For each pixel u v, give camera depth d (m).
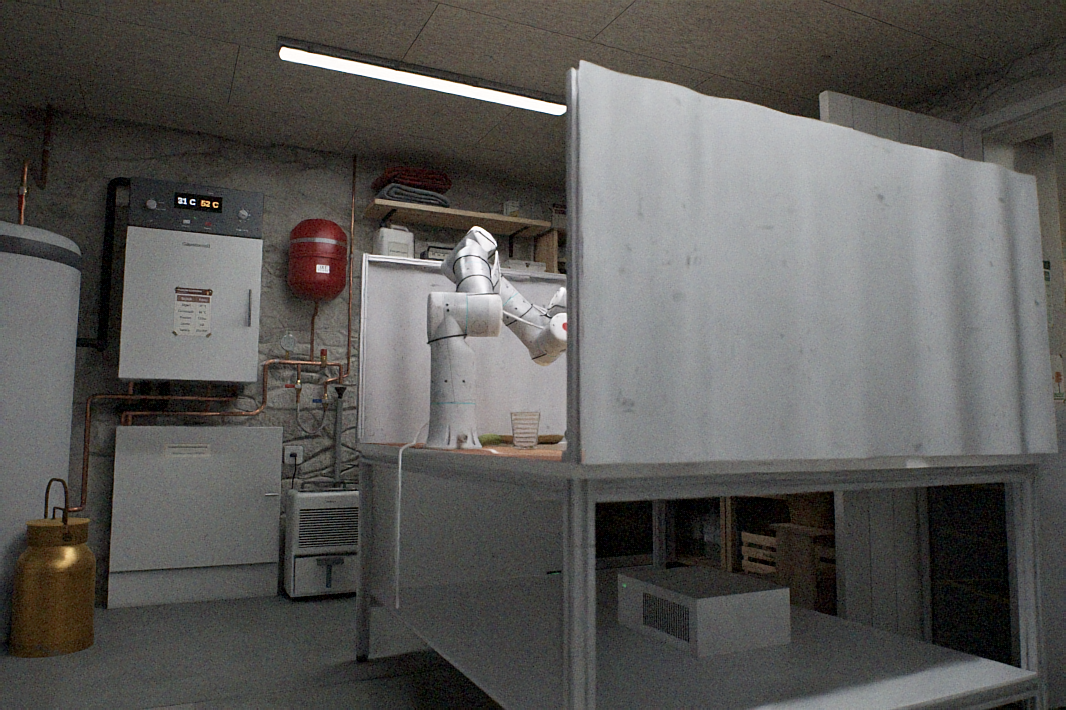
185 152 3.677
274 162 3.861
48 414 2.877
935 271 1.638
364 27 2.741
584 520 1.259
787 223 1.464
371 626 3.019
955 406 1.620
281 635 2.873
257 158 3.825
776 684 1.667
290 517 3.477
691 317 1.326
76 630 2.624
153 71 3.076
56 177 3.424
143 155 3.593
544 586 2.708
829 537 3.559
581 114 1.264
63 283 2.962
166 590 3.352
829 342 1.470
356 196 4.033
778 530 2.835
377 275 2.774
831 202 1.513
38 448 2.830
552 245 4.251
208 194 3.362
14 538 2.731
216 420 3.636
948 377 1.621
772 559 3.464
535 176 4.383
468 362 2.011
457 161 4.139
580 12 2.637
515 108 3.445
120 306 3.496
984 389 1.694
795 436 1.433
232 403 3.674
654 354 1.292
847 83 3.162
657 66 3.032
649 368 1.288
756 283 1.408
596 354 1.231
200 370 3.286
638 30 2.755
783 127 1.480
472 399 2.016
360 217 4.033
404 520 3.314
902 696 1.584
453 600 2.481
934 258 1.640
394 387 2.773
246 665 2.504
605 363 1.245
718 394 1.365
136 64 3.014
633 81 1.333
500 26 2.734
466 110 3.468
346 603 3.410
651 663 1.820
